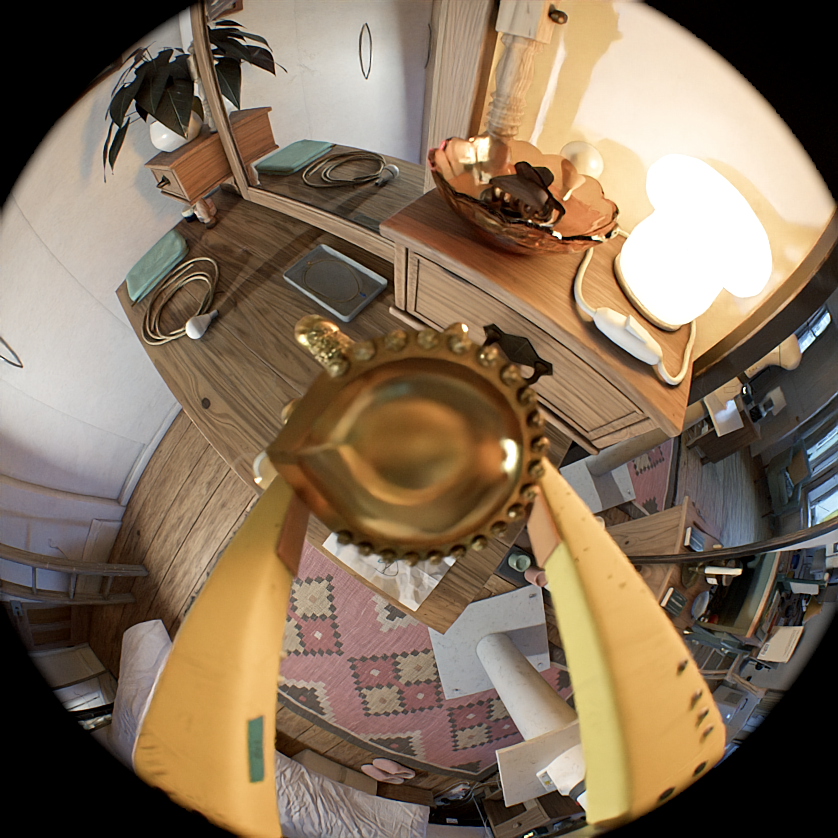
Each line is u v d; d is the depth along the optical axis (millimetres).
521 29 66
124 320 645
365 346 66
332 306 511
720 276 109
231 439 431
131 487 993
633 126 143
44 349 336
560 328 192
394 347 67
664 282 161
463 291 242
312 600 969
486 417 84
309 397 72
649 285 176
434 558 85
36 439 375
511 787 200
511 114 159
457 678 877
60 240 228
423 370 79
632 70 76
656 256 157
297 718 756
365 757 696
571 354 215
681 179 93
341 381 71
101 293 495
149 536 960
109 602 622
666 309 177
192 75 144
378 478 91
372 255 552
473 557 402
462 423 87
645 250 165
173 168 308
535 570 984
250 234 570
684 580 527
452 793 553
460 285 238
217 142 348
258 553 61
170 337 467
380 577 386
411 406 85
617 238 235
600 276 212
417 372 79
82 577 628
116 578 836
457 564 398
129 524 957
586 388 237
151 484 1039
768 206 76
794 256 79
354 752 701
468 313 264
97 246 385
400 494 93
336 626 942
